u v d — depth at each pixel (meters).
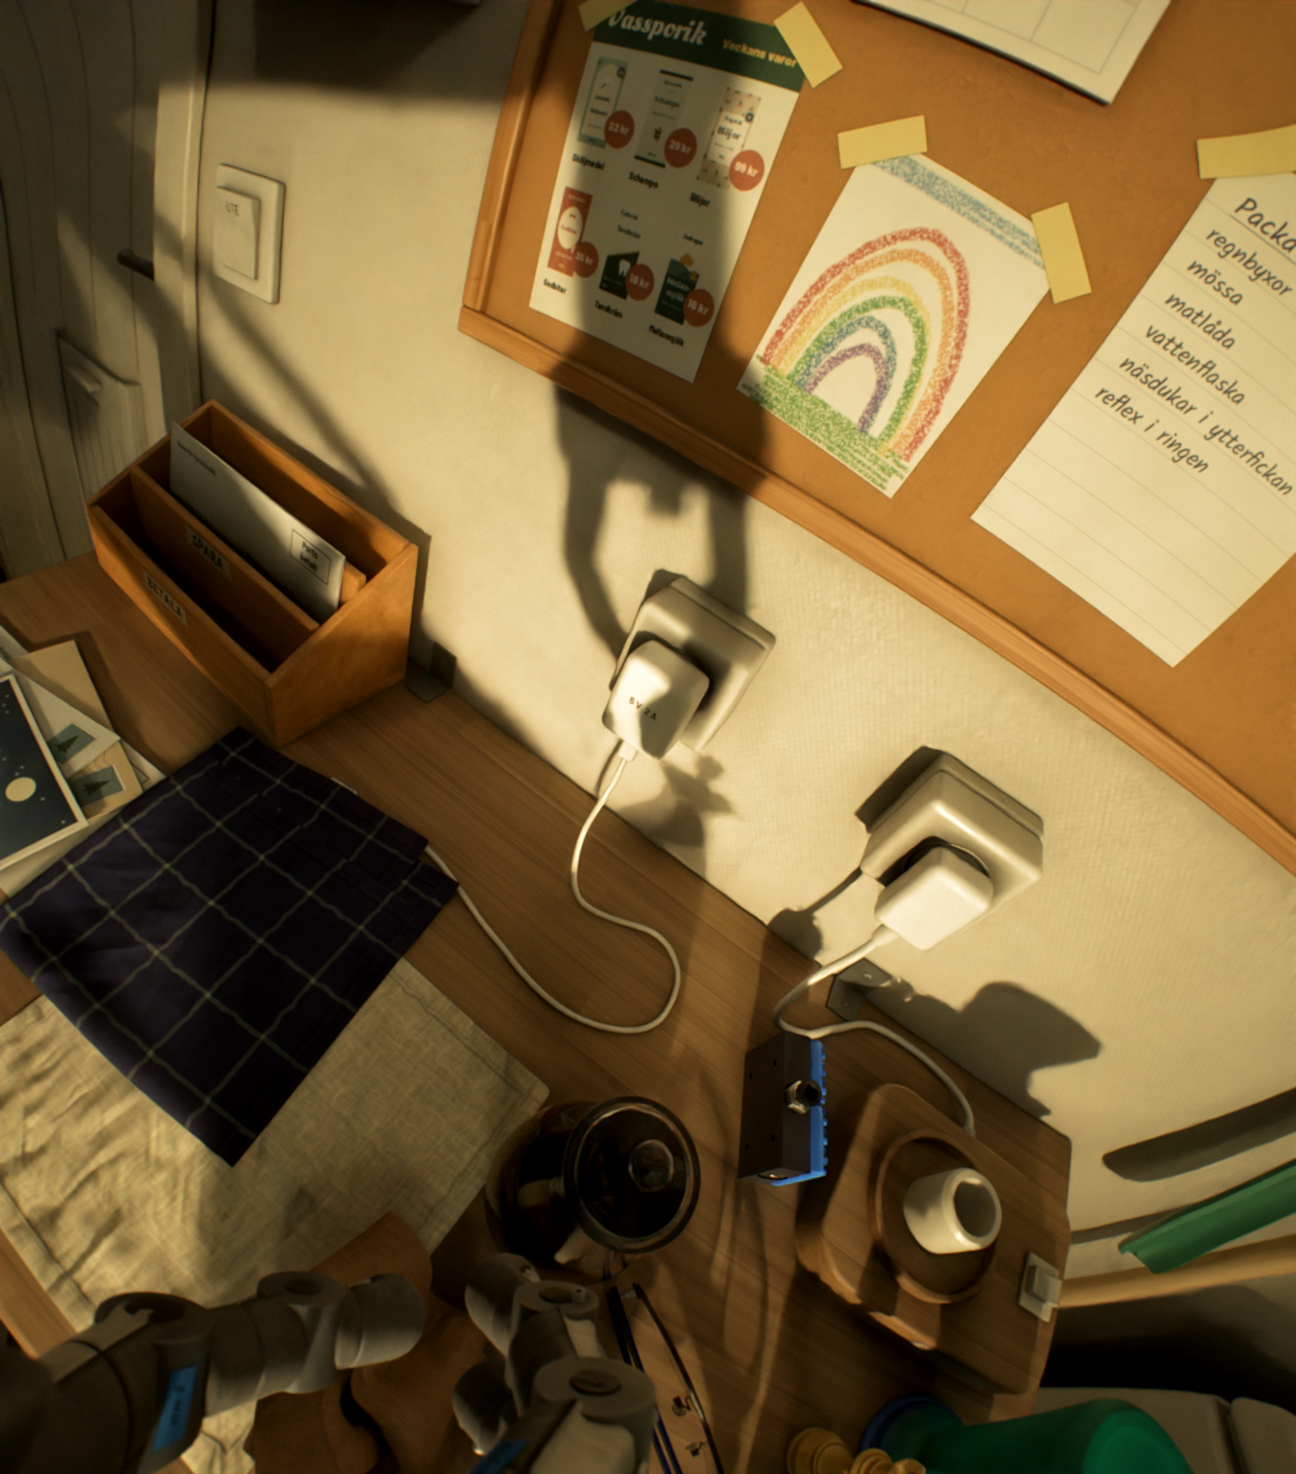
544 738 0.463
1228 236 0.147
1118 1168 0.382
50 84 0.535
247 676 0.367
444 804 0.414
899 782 0.328
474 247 0.277
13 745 0.315
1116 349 0.184
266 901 0.322
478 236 0.273
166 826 0.328
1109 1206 0.406
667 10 0.190
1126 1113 0.354
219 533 0.429
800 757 0.353
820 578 0.295
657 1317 0.230
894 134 0.182
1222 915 0.266
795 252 0.220
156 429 0.757
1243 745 0.220
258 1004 0.285
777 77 0.189
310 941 0.317
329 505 0.414
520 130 0.239
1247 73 0.122
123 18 0.435
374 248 0.324
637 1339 0.244
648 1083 0.333
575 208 0.250
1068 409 0.201
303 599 0.407
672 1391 0.231
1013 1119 0.389
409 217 0.304
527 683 0.442
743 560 0.311
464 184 0.279
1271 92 0.121
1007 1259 0.289
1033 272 0.185
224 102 0.316
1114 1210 0.405
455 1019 0.321
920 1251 0.282
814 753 0.347
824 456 0.255
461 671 0.475
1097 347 0.187
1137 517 0.206
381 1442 0.167
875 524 0.258
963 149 0.176
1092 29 0.131
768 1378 0.245
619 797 0.453
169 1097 0.241
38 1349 0.160
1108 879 0.291
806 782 0.360
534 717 0.457
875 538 0.257
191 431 0.439
